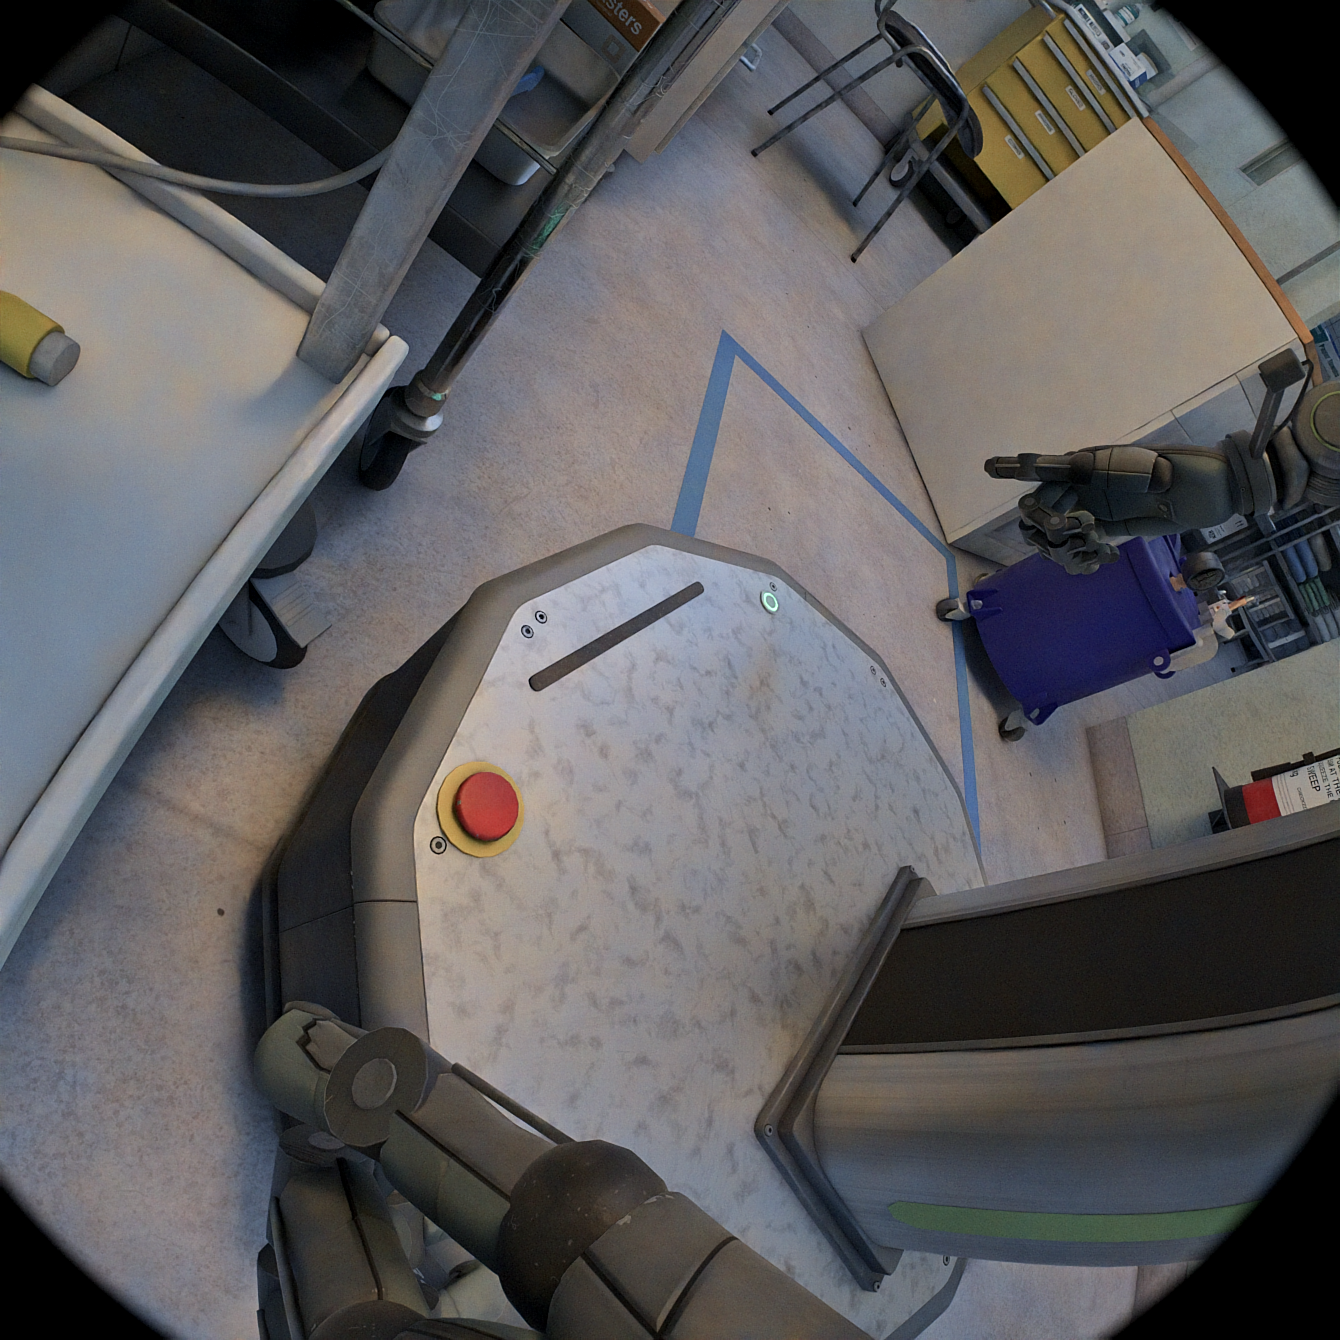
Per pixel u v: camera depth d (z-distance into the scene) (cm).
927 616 138.3
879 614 125.8
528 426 87.1
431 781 34.3
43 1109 36.6
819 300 170.5
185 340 30.1
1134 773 158.4
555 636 42.7
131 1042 41.3
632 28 67.7
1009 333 150.3
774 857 47.3
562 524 84.3
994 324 153.0
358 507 67.6
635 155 113.7
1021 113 260.2
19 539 23.1
